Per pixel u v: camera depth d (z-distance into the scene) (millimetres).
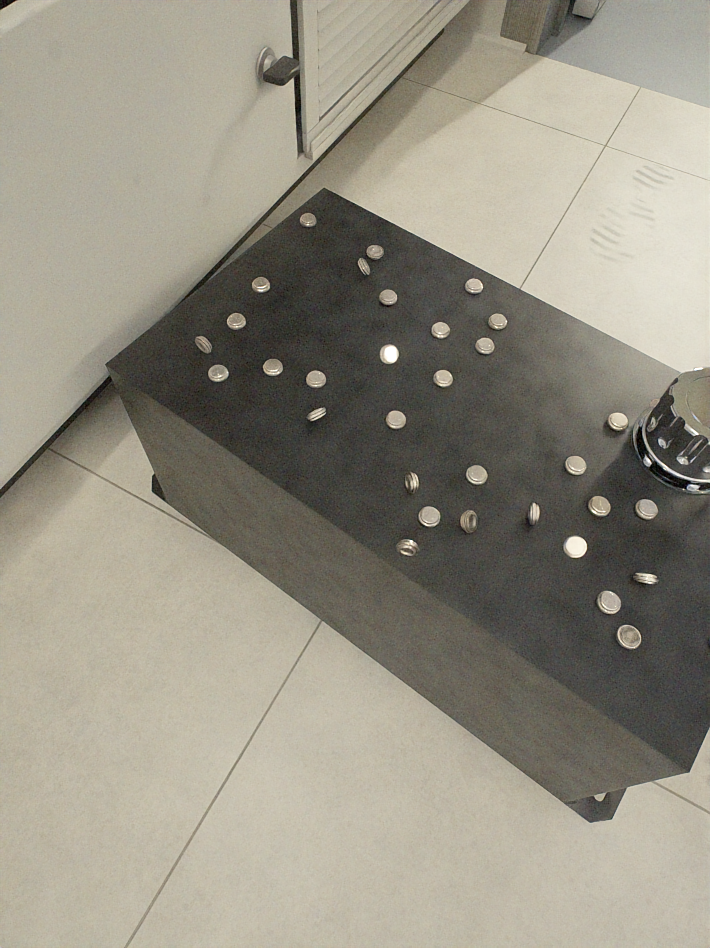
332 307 560
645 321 889
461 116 1114
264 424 497
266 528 563
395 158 1052
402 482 475
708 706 402
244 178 729
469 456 488
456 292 573
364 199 999
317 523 476
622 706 401
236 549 681
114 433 775
